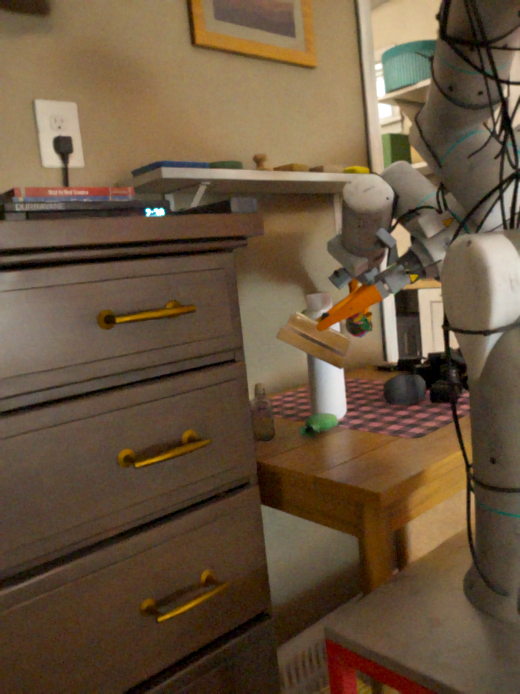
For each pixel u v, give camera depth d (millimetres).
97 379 715
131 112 1207
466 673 580
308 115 1538
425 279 3038
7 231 595
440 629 654
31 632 648
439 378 1370
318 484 873
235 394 825
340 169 1393
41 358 646
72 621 679
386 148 3138
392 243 996
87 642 692
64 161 1101
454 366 1316
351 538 1709
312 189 1471
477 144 893
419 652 620
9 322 623
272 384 1487
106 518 707
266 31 1419
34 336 640
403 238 3498
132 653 732
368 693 1284
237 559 838
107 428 701
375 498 794
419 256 986
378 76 3555
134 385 732
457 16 713
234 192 1375
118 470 712
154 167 1105
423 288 2919
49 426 658
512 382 622
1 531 624
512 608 651
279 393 1463
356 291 1069
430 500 916
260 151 1436
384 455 932
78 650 685
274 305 1482
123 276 711
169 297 750
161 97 1252
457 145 904
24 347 634
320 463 927
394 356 1795
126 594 724
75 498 677
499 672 576
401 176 1188
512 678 565
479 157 885
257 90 1423
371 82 1677
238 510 837
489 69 762
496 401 638
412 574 775
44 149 1089
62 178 1119
